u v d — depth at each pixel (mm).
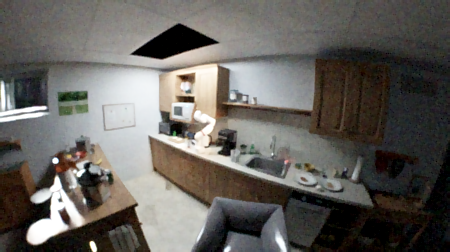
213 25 1014
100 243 632
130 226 787
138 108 2561
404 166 738
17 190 677
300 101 1581
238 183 1629
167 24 966
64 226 469
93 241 621
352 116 999
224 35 1210
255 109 1955
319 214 1054
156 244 1294
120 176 2391
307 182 1226
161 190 2387
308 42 1079
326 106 1152
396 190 837
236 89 2113
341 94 1041
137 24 895
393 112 870
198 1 683
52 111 1311
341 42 875
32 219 774
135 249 870
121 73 2150
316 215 1073
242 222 1133
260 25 948
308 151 1585
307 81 1486
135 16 772
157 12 767
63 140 1497
